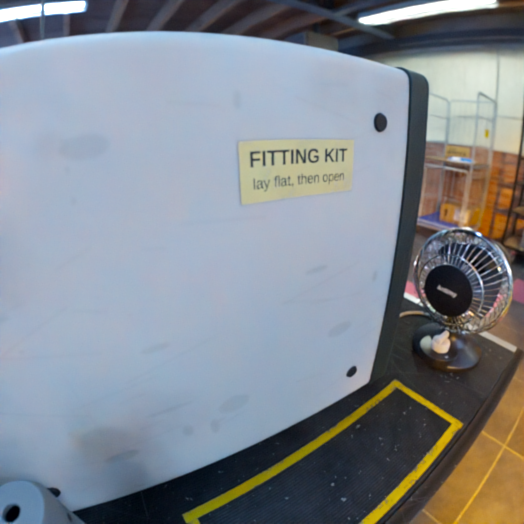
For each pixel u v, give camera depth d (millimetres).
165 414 250
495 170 2997
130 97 150
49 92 126
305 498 281
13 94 116
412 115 263
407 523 239
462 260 380
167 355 229
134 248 186
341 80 213
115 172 163
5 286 149
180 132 173
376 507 261
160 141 169
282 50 182
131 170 167
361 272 310
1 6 1489
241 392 287
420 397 398
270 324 271
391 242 319
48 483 210
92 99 140
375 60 3985
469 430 332
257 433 330
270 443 351
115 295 190
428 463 300
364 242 295
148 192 178
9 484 108
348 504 270
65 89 130
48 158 140
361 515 256
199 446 289
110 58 135
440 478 279
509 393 1208
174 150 176
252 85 182
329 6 2830
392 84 240
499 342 486
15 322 159
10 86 113
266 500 281
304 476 306
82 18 2622
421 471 292
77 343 187
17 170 132
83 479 229
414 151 282
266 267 245
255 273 242
